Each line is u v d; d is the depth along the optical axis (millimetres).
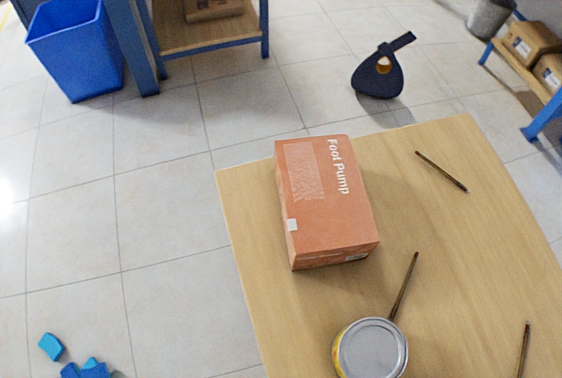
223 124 1547
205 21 1667
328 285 526
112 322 1091
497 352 464
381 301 513
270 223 578
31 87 1690
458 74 1787
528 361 452
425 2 2184
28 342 1021
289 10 2036
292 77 1713
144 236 1265
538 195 1393
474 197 611
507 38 1612
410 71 1774
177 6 1749
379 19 2023
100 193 1353
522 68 1564
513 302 506
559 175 1455
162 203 1339
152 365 1026
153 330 1088
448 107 1647
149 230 1278
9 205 1305
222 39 1593
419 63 1814
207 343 1076
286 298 515
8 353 987
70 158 1440
